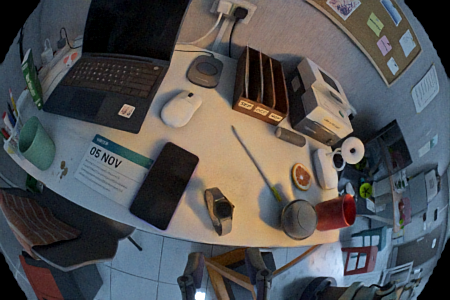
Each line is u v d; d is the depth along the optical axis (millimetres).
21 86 252
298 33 407
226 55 547
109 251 306
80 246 255
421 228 1112
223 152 358
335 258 451
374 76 423
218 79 431
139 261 767
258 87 393
